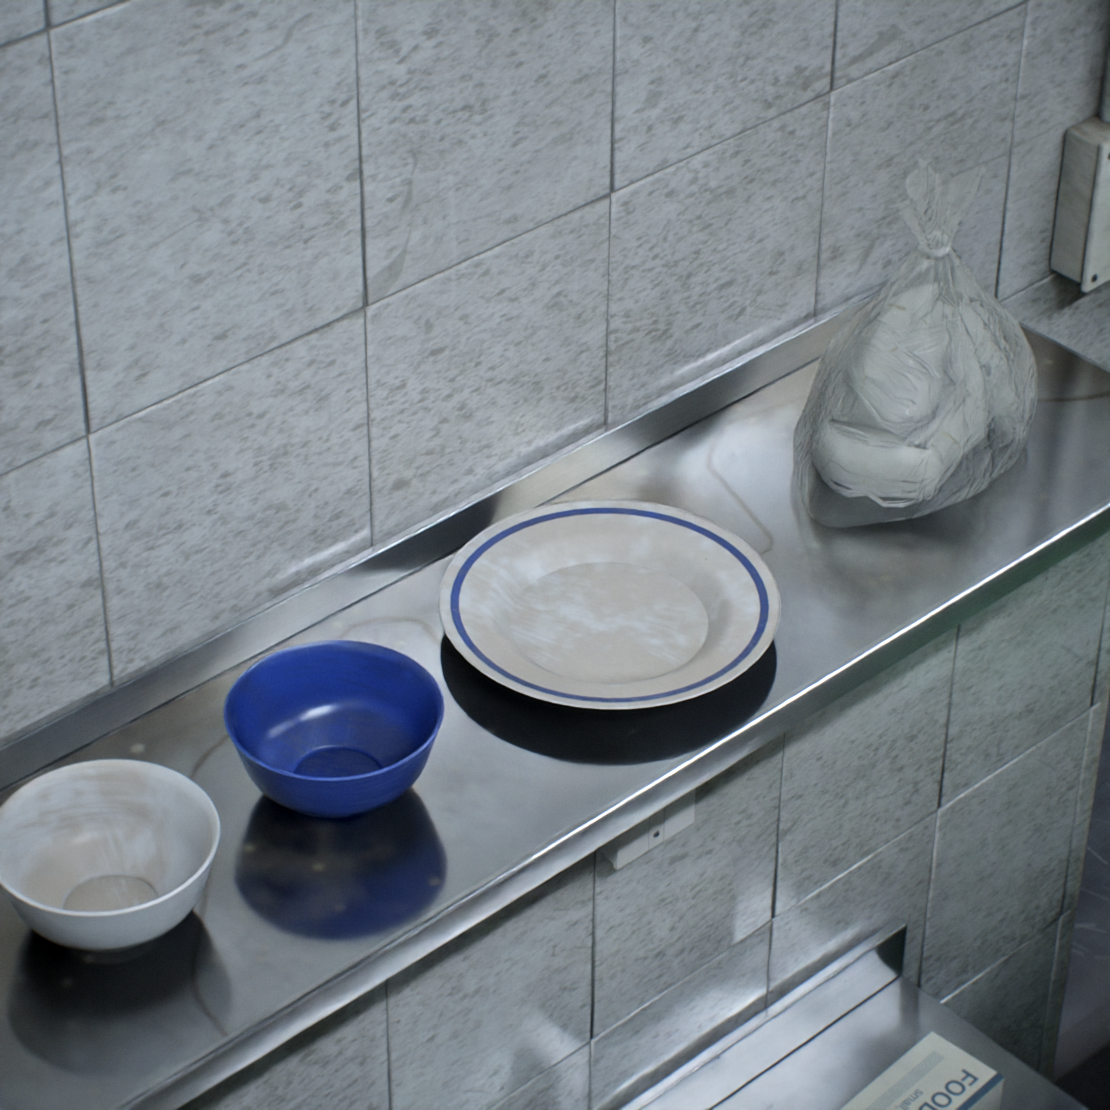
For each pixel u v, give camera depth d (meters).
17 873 1.685
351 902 1.710
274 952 1.678
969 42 2.131
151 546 1.794
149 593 1.811
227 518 1.828
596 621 1.908
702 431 2.082
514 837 1.754
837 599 1.935
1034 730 2.658
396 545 1.929
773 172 2.043
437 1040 2.236
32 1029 1.630
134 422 1.739
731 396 2.104
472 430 1.949
